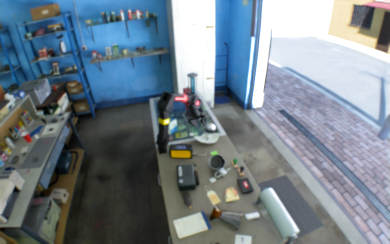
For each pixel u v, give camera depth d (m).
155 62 3.519
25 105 1.974
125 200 1.988
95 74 3.386
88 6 2.744
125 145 2.791
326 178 2.023
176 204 1.008
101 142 2.864
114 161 2.514
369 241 1.272
